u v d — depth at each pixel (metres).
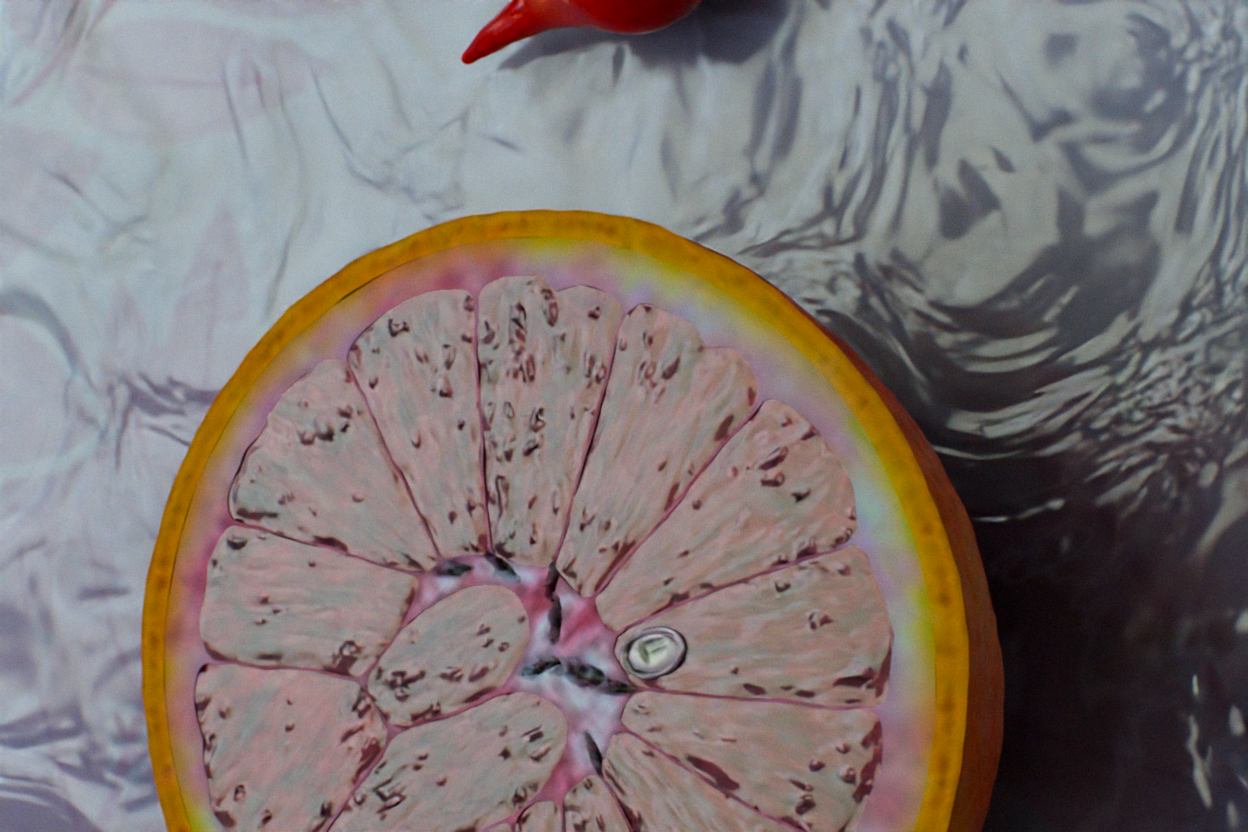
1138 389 0.229
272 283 0.267
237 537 0.224
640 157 0.251
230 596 0.223
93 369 0.275
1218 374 0.227
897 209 0.240
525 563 0.212
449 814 0.212
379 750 0.215
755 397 0.205
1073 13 0.234
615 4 0.238
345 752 0.216
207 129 0.271
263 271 0.267
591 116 0.253
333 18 0.266
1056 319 0.233
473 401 0.216
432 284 0.219
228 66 0.271
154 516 0.270
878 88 0.241
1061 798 0.230
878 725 0.197
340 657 0.218
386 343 0.220
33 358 0.278
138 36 0.275
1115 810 0.228
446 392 0.217
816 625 0.200
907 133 0.240
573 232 0.214
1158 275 0.229
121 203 0.275
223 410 0.226
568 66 0.254
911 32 0.240
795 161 0.244
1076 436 0.231
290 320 0.225
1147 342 0.229
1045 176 0.234
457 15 0.260
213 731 0.222
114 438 0.273
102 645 0.272
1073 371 0.232
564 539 0.210
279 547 0.222
